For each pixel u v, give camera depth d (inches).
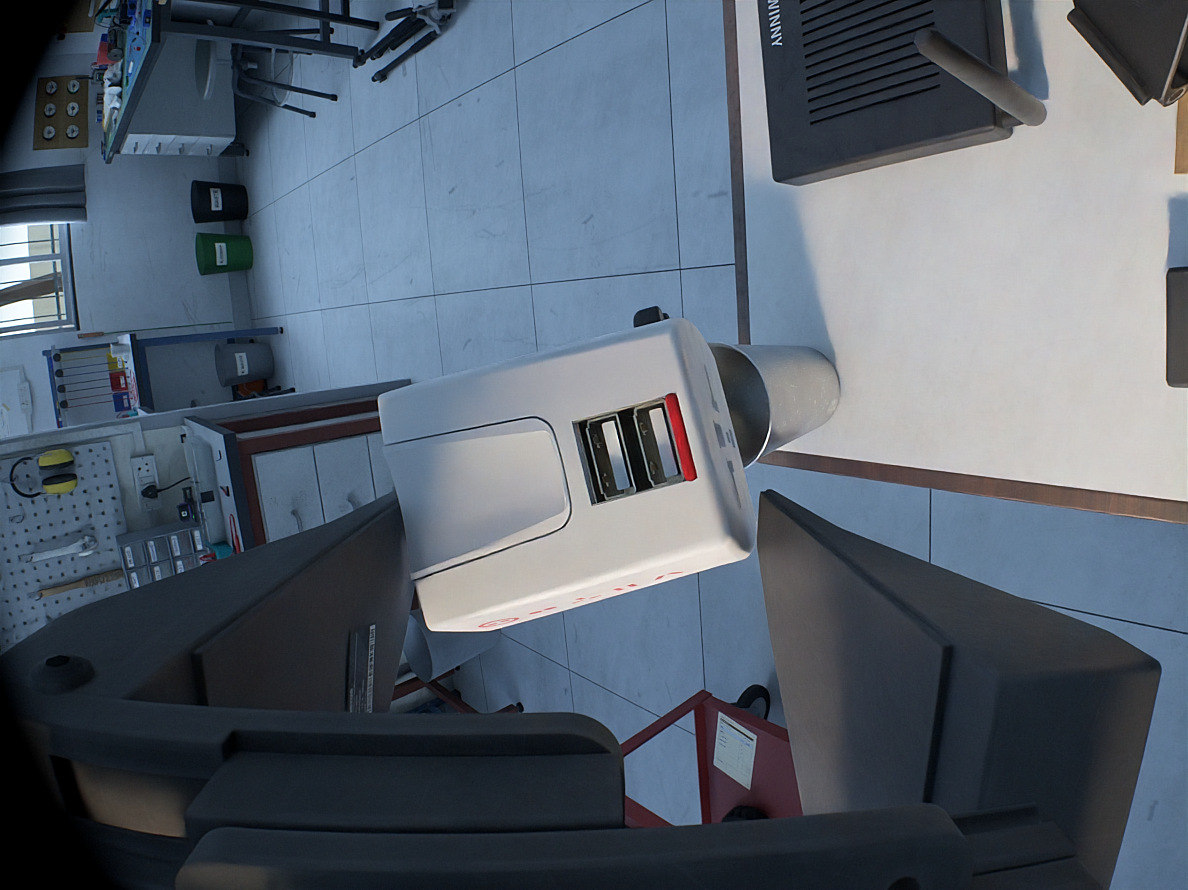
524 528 4.16
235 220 151.19
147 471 72.66
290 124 119.93
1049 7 11.71
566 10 64.26
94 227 128.49
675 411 4.09
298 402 87.21
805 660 4.21
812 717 4.07
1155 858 40.36
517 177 73.67
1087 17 10.76
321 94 101.79
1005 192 12.90
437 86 82.17
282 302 136.50
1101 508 12.68
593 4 61.67
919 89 12.49
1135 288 11.67
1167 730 39.14
